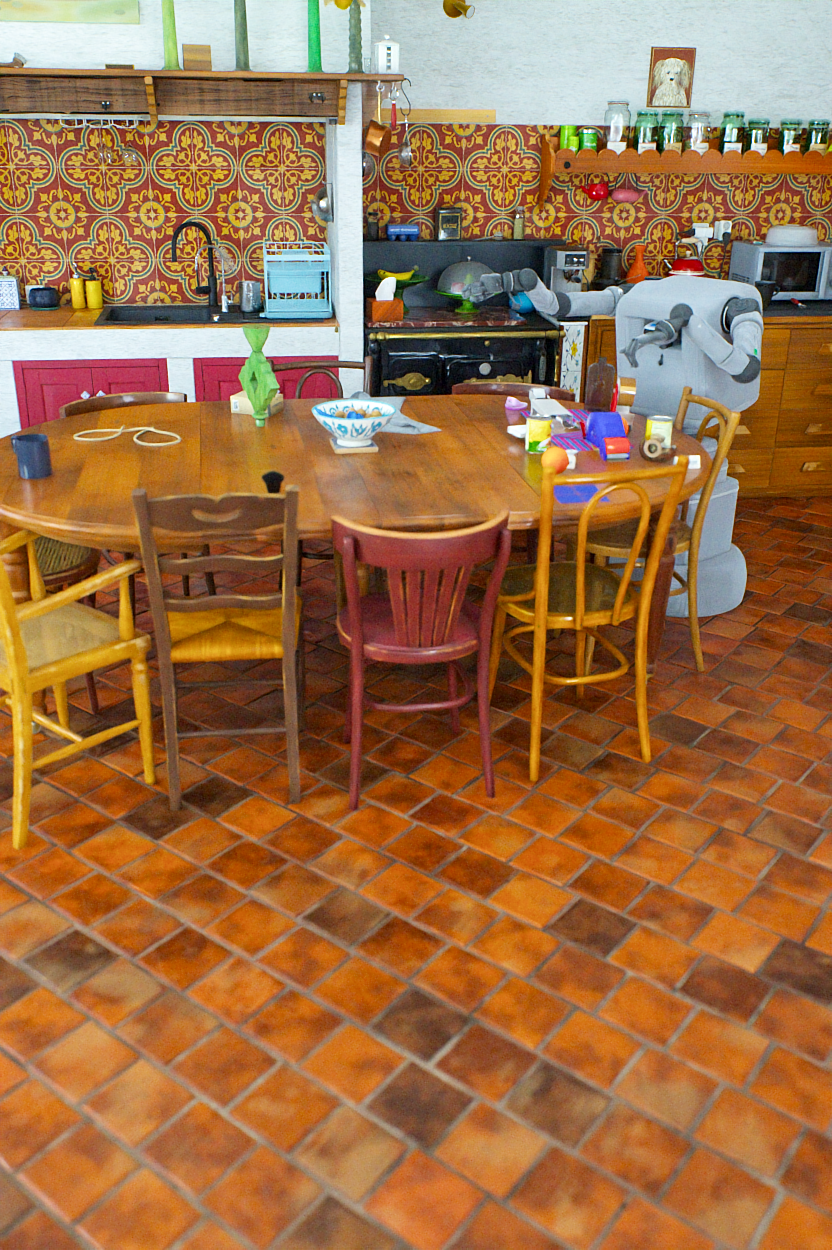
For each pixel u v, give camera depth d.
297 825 2.937
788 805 3.051
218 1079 2.157
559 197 5.411
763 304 5.248
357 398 4.006
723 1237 1.863
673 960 2.481
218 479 3.144
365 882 2.730
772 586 4.503
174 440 3.520
